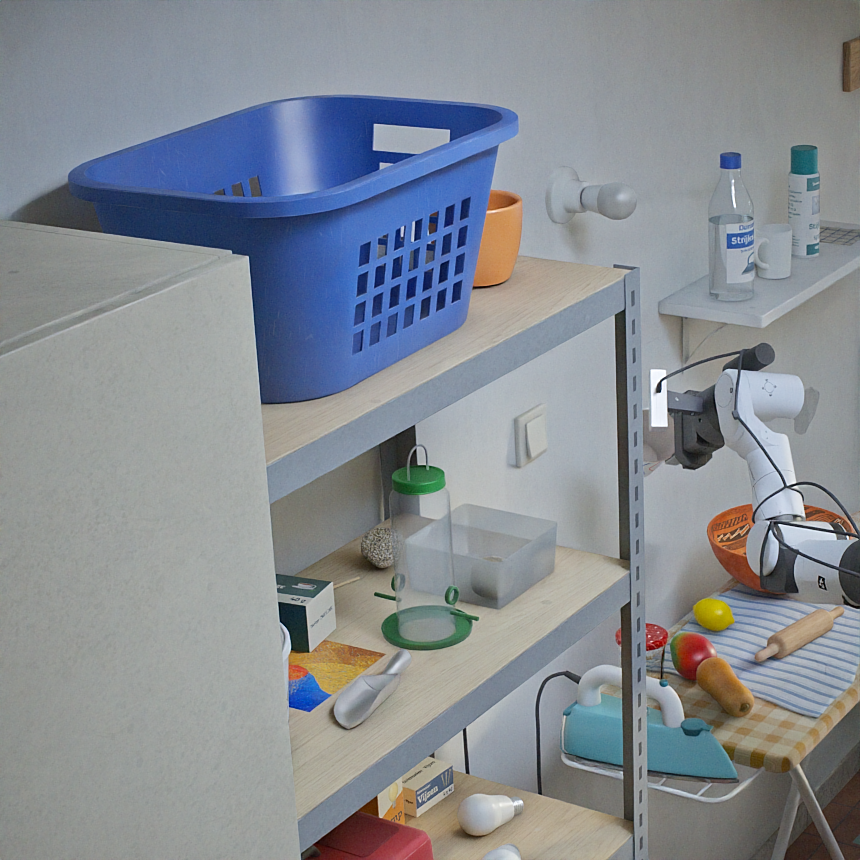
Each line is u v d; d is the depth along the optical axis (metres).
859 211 4.263
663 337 3.607
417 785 2.948
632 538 2.720
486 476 3.186
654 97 3.444
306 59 2.650
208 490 1.789
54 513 1.631
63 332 1.607
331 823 2.239
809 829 4.551
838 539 2.892
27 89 2.247
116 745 1.739
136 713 1.754
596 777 3.665
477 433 3.144
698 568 3.878
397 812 2.873
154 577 1.746
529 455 3.251
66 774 1.691
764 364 3.017
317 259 2.124
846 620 3.538
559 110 3.194
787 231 3.676
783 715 3.237
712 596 3.660
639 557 2.746
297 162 2.543
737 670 3.387
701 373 3.756
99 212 2.208
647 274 3.521
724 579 3.985
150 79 2.411
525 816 2.940
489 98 3.024
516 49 3.064
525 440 3.246
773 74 3.816
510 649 2.539
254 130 2.492
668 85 3.478
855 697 3.299
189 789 1.832
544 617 2.619
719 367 3.815
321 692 2.455
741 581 3.616
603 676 3.147
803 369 4.144
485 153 2.343
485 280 2.563
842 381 4.327
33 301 1.679
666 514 3.728
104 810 1.738
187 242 2.145
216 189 2.433
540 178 3.179
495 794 3.002
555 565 2.767
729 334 3.829
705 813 4.094
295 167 2.542
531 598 2.673
